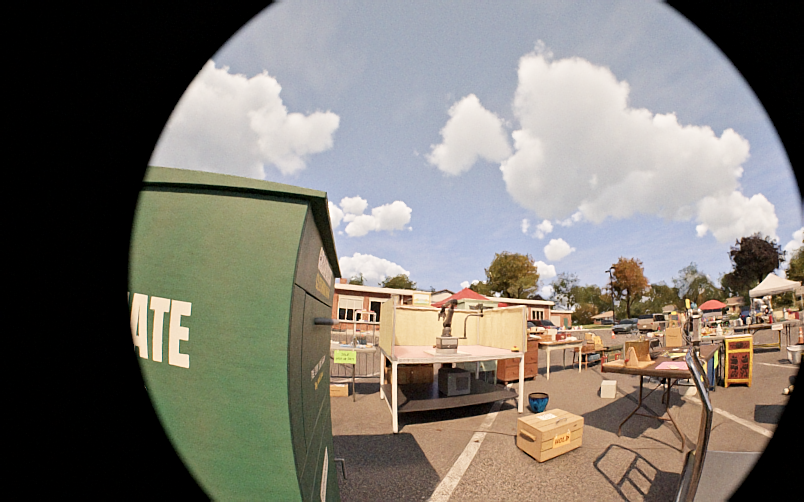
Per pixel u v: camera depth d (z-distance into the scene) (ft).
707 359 4.659
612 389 9.361
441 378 9.482
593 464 4.413
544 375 15.613
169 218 0.731
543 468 4.580
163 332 0.657
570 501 3.232
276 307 1.032
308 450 1.274
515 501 3.448
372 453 5.052
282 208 1.110
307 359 1.542
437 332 11.667
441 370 9.561
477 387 10.148
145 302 0.606
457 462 5.017
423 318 11.485
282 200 1.114
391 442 5.825
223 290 0.893
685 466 2.375
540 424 5.377
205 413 0.708
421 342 11.198
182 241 0.778
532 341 14.544
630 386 10.659
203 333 0.797
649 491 2.896
